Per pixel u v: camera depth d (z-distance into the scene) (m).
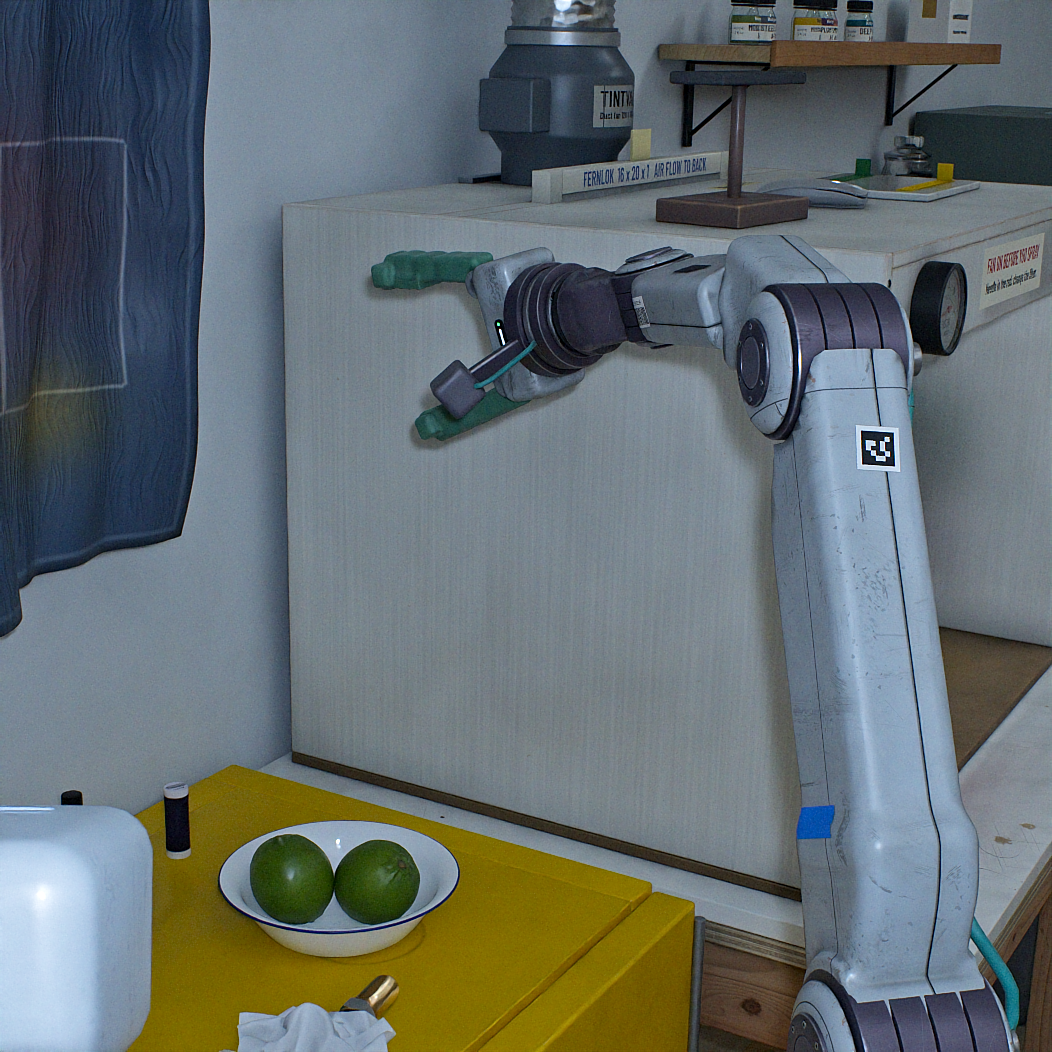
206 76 1.283
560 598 1.477
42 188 1.210
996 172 2.979
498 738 1.544
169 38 1.262
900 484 0.723
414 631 1.564
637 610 1.441
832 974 0.708
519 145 1.731
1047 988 2.155
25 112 1.184
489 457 1.480
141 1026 0.329
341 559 1.588
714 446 1.370
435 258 1.112
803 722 0.747
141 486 1.374
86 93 1.267
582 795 1.512
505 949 1.306
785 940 1.400
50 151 1.237
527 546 1.481
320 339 1.543
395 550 1.554
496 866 1.436
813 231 1.399
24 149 1.191
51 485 1.312
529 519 1.474
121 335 1.333
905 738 0.699
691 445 1.381
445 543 1.524
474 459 1.489
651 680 1.449
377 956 1.292
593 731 1.491
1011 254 1.554
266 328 1.589
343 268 1.512
